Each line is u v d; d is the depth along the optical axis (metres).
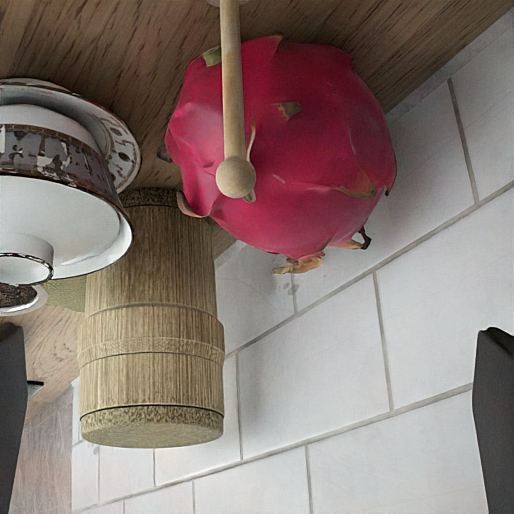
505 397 0.085
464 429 0.292
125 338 0.382
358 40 0.315
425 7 0.297
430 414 0.311
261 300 0.463
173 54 0.318
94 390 0.381
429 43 0.318
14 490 1.047
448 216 0.322
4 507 0.087
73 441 0.795
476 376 0.096
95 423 0.374
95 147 0.326
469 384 0.294
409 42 0.317
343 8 0.296
